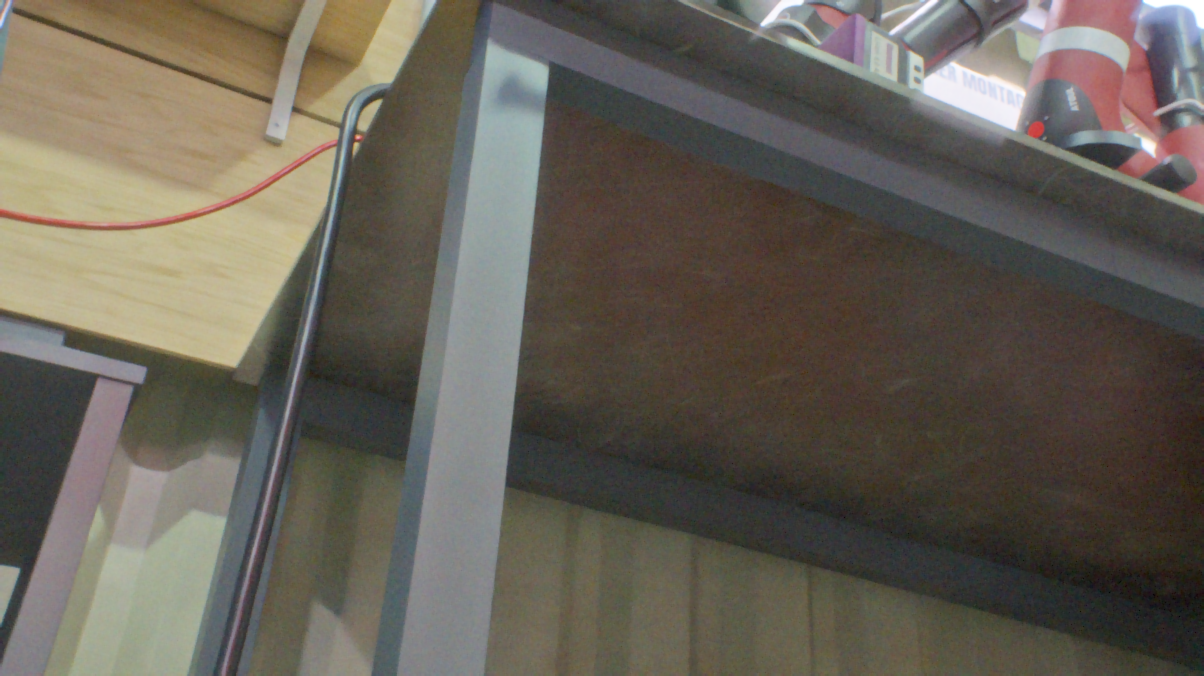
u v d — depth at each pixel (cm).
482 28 98.8
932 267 128.8
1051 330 137.5
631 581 182.1
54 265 151.5
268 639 159.4
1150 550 183.6
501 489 78.8
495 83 94.3
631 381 151.2
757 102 106.9
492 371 82.5
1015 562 190.2
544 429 162.6
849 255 127.8
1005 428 156.2
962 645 206.2
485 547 76.5
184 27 175.2
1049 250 115.6
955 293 132.5
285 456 91.1
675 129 103.9
